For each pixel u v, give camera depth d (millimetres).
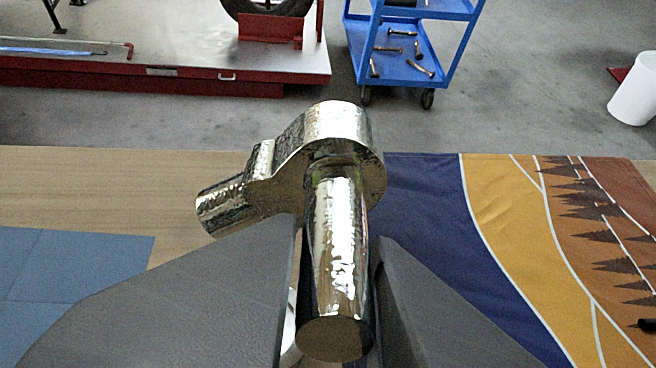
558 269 386
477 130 1948
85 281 323
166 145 1639
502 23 2678
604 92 2297
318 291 77
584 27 2783
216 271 67
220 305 58
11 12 1780
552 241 407
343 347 78
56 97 1732
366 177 116
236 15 1826
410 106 2001
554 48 2549
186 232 362
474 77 2234
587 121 2103
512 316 349
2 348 286
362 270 84
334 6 2544
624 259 404
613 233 423
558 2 2990
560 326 349
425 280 85
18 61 1628
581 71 2412
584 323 354
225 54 1789
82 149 406
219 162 418
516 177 458
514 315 350
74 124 1648
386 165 445
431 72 1909
